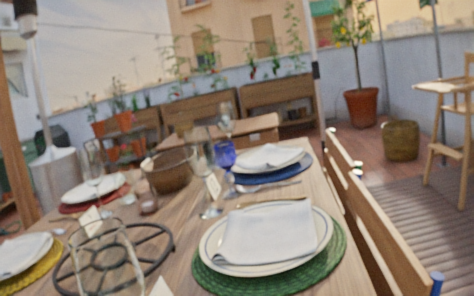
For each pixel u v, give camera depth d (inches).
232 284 20.86
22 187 77.50
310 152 46.10
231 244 24.17
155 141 207.79
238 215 28.00
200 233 29.69
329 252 21.80
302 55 184.51
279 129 209.27
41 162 91.31
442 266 58.90
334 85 199.77
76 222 38.60
